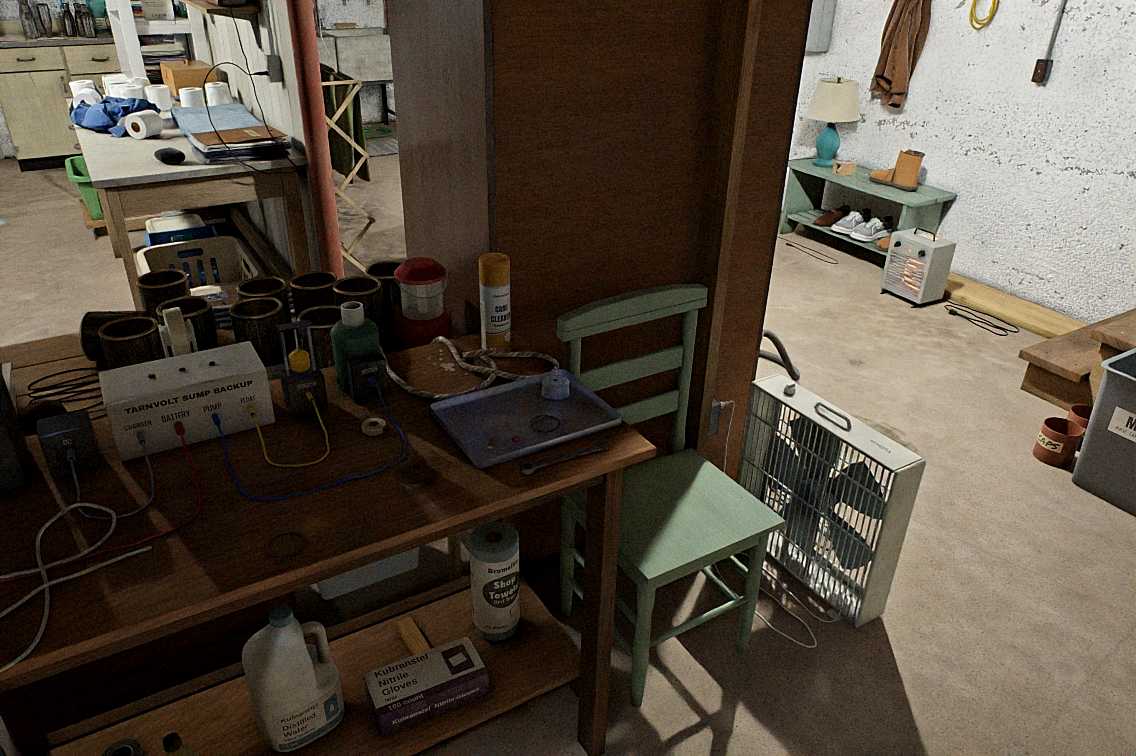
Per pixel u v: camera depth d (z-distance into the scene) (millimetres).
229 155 3108
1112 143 3704
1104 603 2336
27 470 1350
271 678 1529
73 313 3933
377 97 7711
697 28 1867
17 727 1572
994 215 4261
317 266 3515
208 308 1831
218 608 1186
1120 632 2239
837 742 1919
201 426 1434
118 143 3369
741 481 2507
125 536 1222
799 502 2311
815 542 2439
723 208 1975
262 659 1543
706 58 1915
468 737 1914
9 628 1060
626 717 1970
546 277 1947
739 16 1785
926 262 4045
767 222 2252
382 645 1871
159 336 1756
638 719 1965
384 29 7272
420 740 1655
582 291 2021
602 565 1584
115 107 3602
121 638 1069
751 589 2037
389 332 2032
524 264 1899
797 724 1961
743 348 2427
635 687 1961
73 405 1701
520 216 1838
